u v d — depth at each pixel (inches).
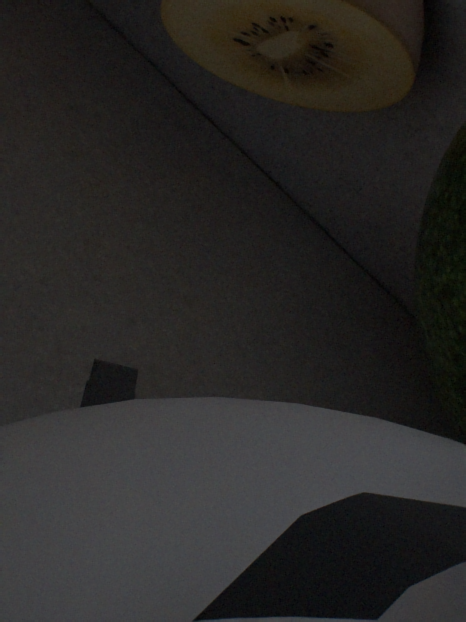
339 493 4.46
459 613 4.08
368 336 16.00
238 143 16.90
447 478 4.69
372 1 13.70
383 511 3.33
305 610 3.10
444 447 4.92
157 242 15.50
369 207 16.31
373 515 3.30
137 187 15.84
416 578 3.14
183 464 4.53
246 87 15.57
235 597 3.14
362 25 13.83
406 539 3.25
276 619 3.06
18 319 14.18
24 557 4.20
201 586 4.00
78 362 14.18
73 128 15.95
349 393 15.40
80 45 16.74
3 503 4.47
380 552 3.19
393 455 4.72
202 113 17.00
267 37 14.55
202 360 14.83
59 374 14.01
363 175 16.21
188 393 14.52
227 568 4.08
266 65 15.06
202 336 15.02
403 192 16.03
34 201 15.12
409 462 4.71
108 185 15.68
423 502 3.57
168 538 4.20
